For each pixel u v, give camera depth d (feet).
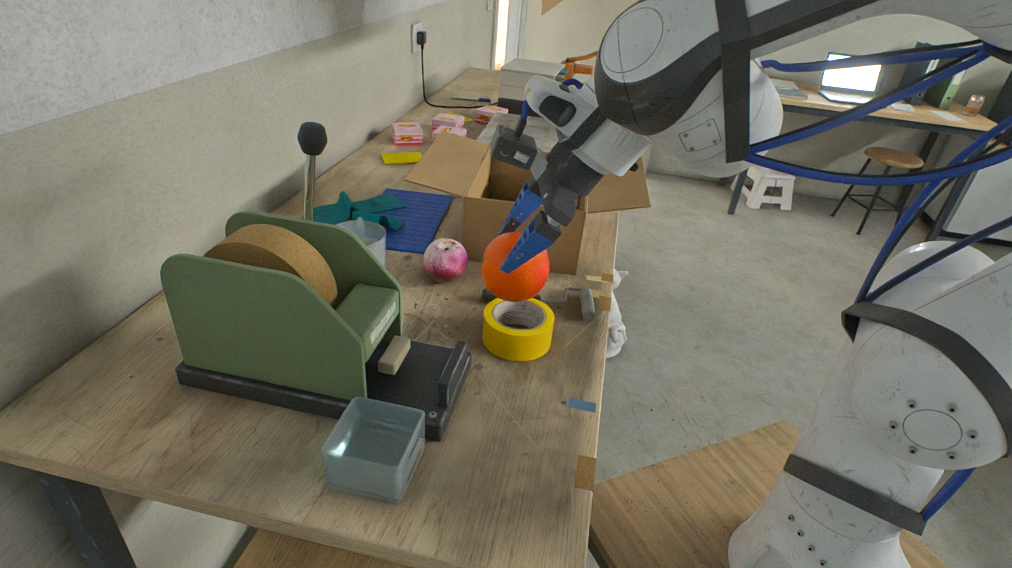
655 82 1.271
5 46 2.049
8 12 2.038
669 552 2.134
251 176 3.645
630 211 11.736
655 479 2.420
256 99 3.553
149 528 3.274
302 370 2.282
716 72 1.246
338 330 2.130
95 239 2.574
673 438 6.448
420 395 2.376
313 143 2.294
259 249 2.178
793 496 1.822
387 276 2.461
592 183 1.885
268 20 3.531
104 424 2.237
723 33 1.176
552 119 1.735
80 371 2.473
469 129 5.836
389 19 5.301
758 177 12.285
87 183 2.482
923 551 2.219
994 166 10.884
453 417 2.420
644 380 7.261
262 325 2.199
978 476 6.313
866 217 11.502
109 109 2.525
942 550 5.469
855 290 9.677
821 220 12.142
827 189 13.209
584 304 3.126
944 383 1.187
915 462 1.304
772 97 1.485
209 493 2.014
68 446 2.134
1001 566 5.367
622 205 3.271
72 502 2.411
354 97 4.881
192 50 2.953
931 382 1.199
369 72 5.084
